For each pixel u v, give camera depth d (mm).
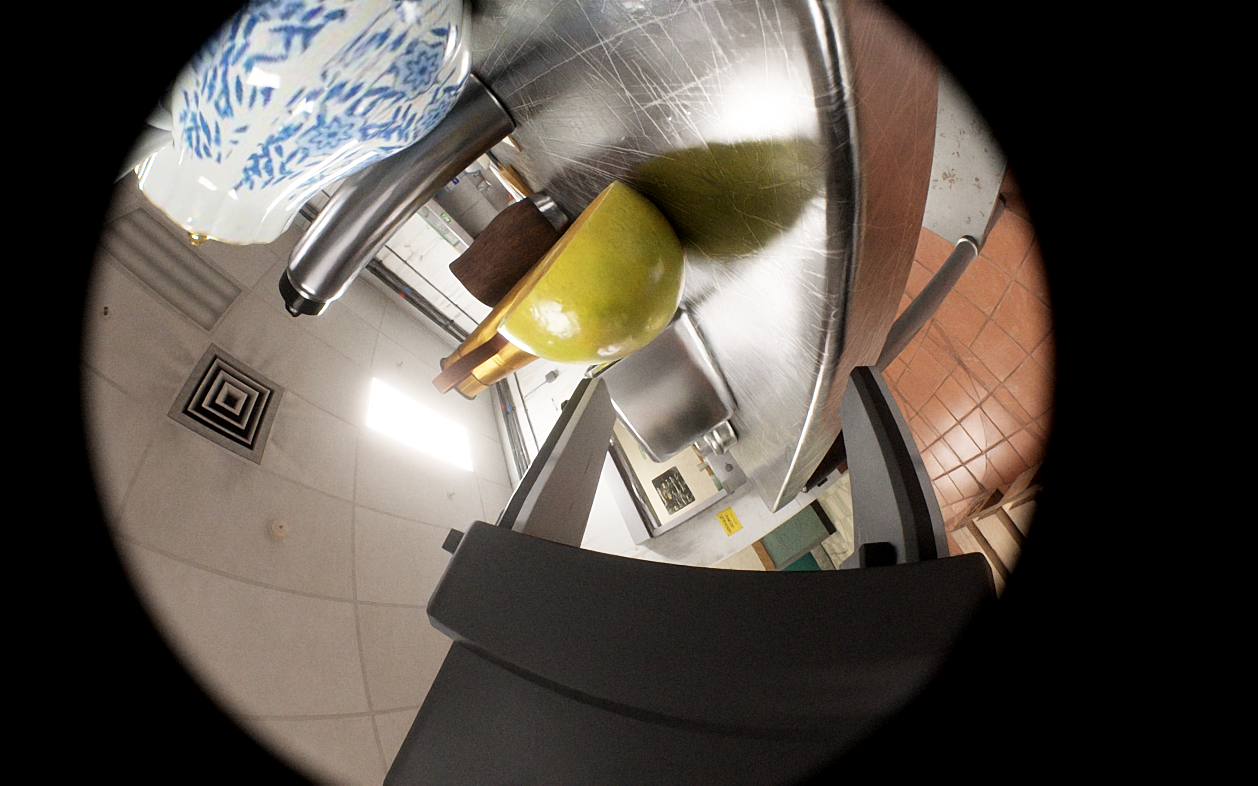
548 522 75
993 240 270
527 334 110
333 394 1910
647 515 2307
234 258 1470
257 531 930
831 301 54
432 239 3040
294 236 2229
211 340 1126
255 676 474
